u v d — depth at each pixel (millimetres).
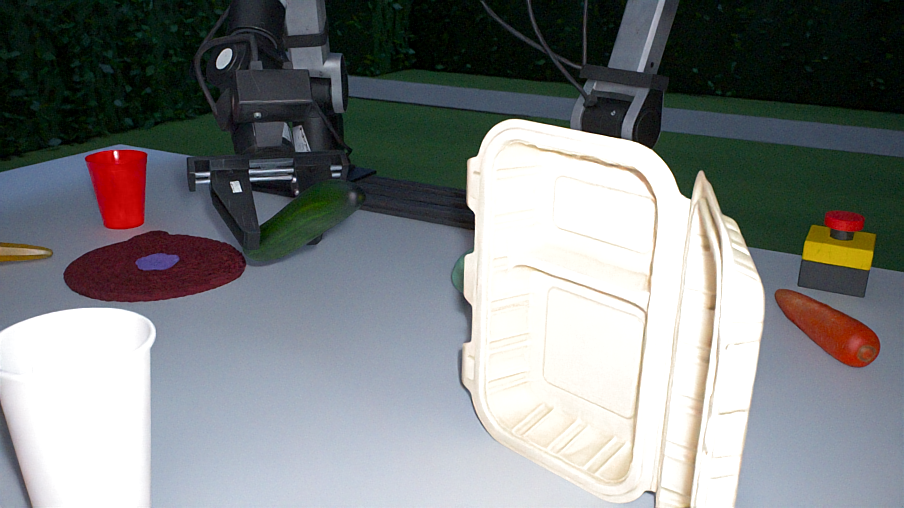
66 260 988
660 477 517
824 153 5575
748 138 5967
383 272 969
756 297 348
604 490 569
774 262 1021
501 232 600
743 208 4357
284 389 712
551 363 632
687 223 482
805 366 767
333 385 719
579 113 1040
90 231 1087
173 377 728
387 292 913
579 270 570
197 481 589
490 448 633
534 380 651
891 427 671
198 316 847
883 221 4186
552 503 572
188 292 893
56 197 1227
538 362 643
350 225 1128
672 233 489
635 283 546
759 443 646
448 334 817
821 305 805
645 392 525
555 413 638
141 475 499
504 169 585
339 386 718
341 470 604
